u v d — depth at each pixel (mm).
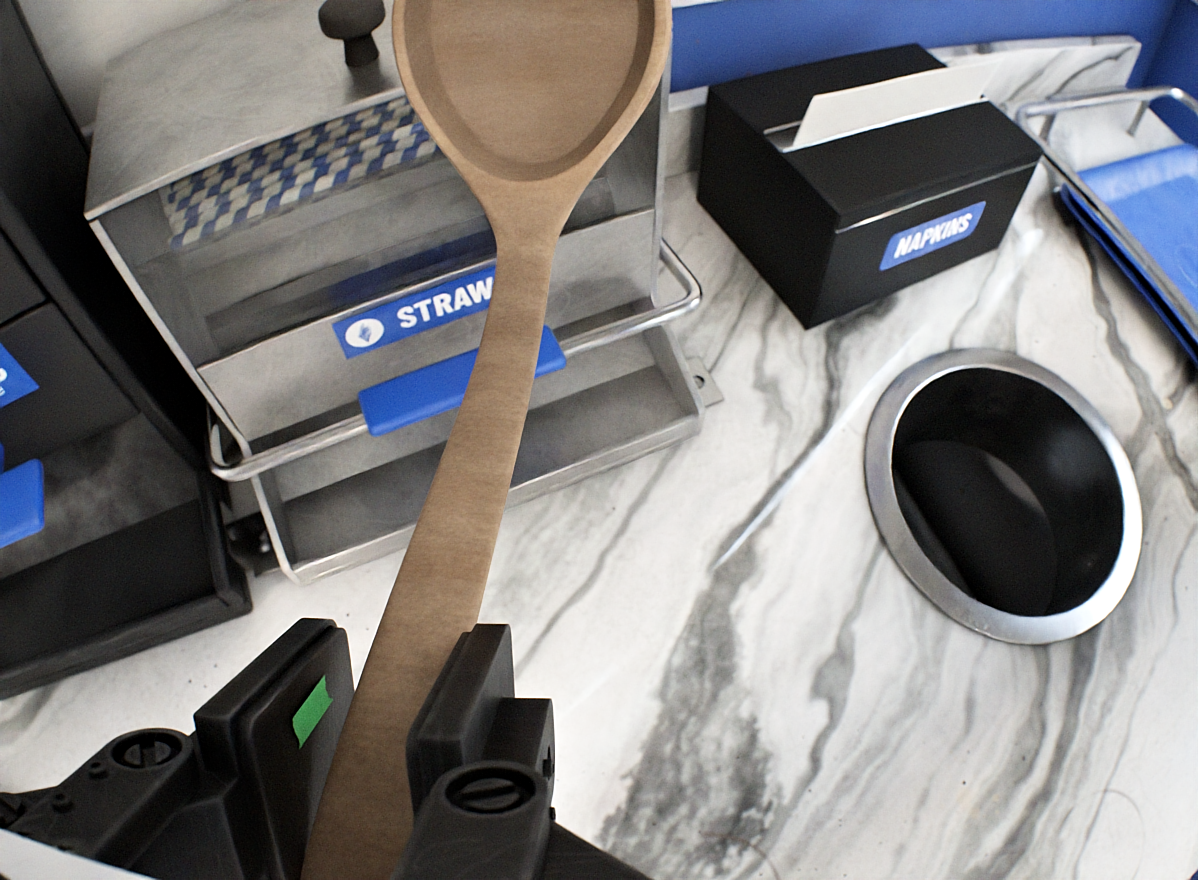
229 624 365
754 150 408
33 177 236
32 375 276
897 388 417
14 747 326
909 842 295
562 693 343
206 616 350
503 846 64
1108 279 461
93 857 55
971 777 307
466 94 202
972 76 387
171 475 382
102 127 251
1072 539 427
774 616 357
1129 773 294
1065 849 280
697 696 339
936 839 294
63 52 287
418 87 193
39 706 339
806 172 378
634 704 339
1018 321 442
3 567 363
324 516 388
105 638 332
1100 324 440
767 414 414
